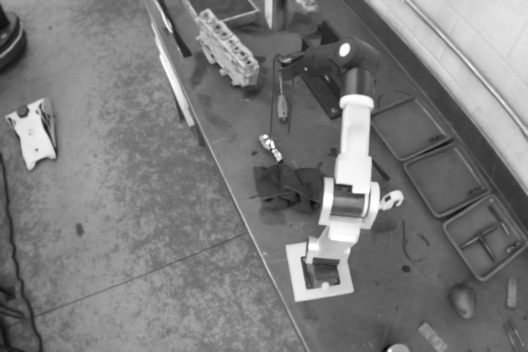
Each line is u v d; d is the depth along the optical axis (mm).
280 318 1848
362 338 980
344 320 1003
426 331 983
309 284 1028
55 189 2142
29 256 1937
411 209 1165
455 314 1010
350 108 691
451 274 1067
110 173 2205
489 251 1085
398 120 1323
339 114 1314
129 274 1925
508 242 1112
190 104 1335
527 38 908
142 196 2141
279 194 1130
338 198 670
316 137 1282
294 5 1614
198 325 1818
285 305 1020
